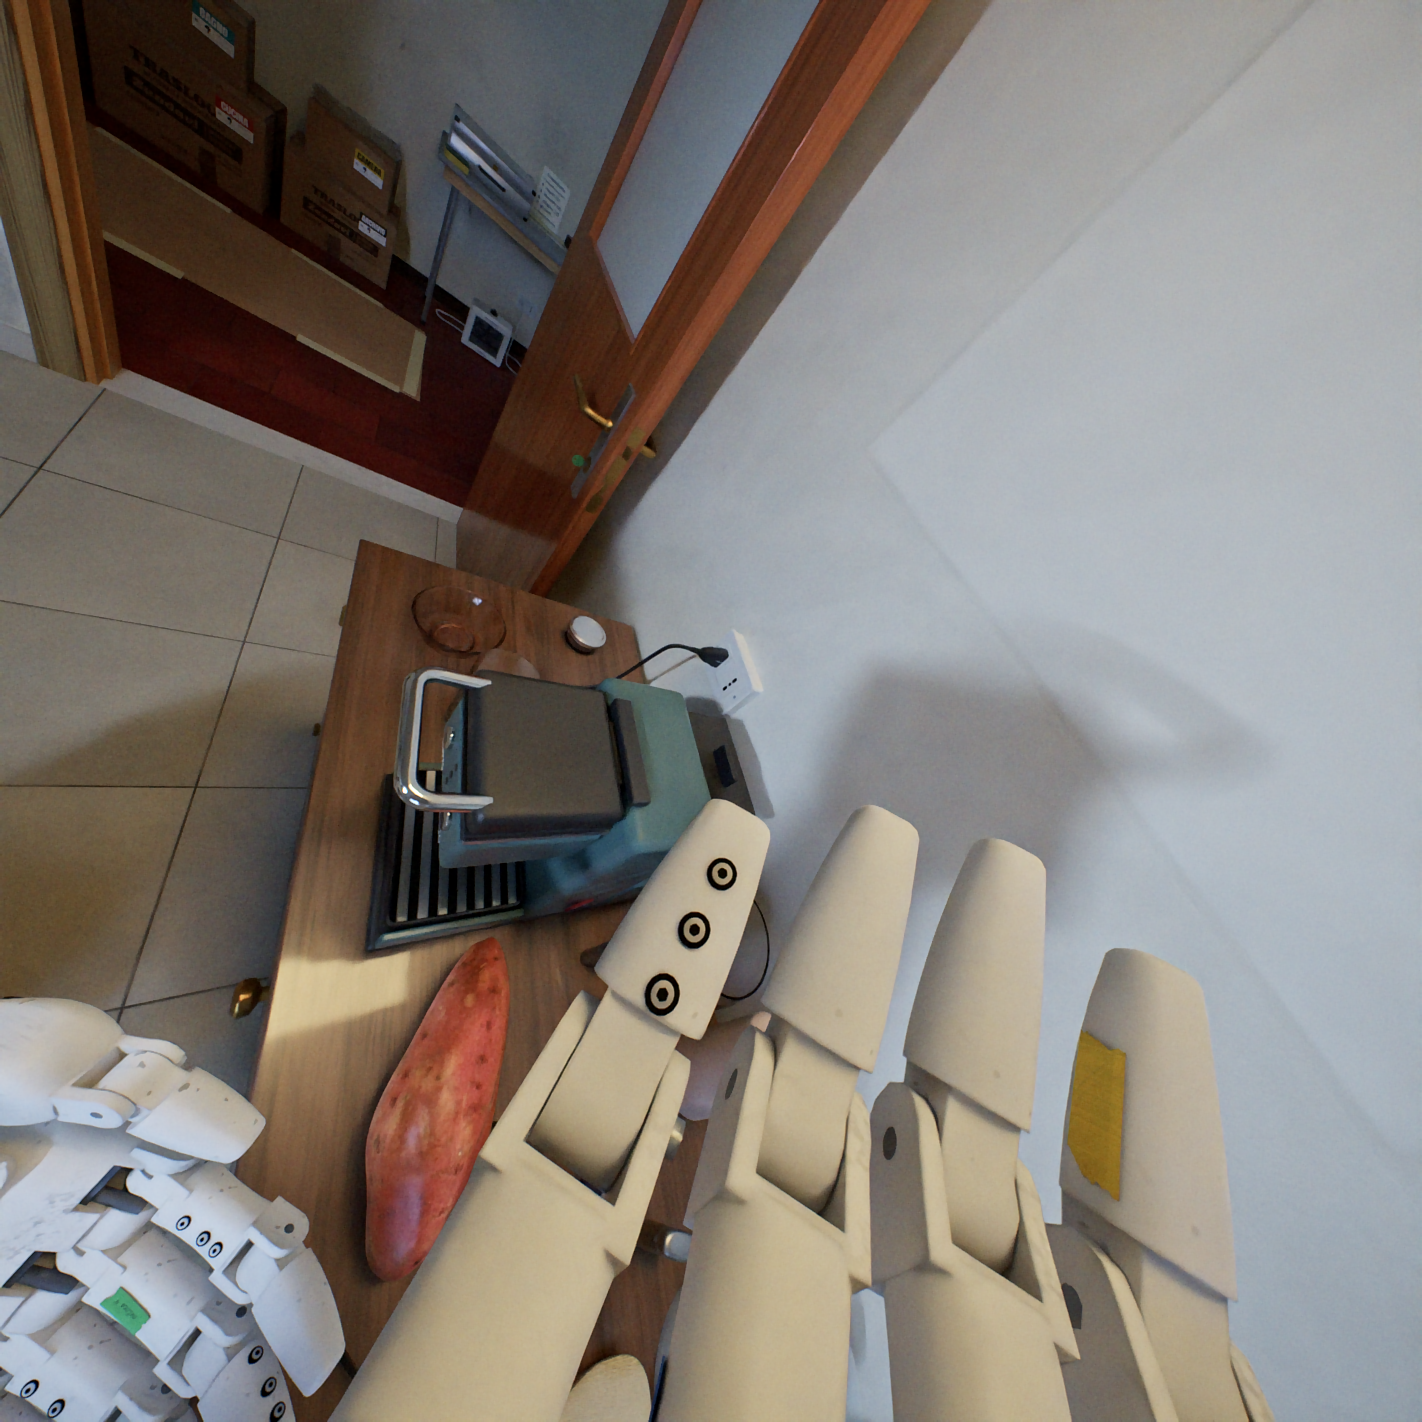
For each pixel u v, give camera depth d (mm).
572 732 333
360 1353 285
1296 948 274
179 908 814
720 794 452
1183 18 394
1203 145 370
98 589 967
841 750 527
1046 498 413
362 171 1996
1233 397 333
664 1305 394
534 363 1265
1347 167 310
